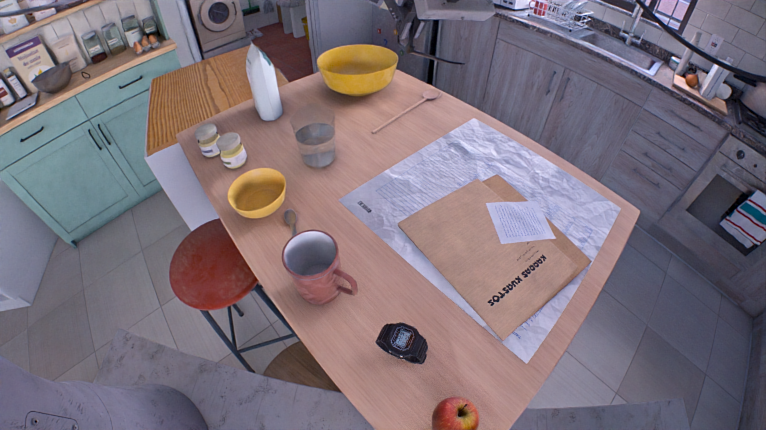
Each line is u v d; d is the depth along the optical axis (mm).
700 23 1230
